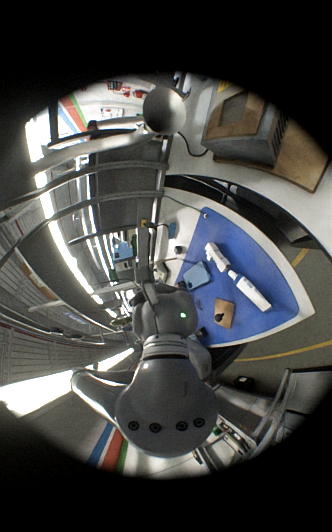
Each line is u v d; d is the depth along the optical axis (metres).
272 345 0.391
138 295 0.179
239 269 0.202
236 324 0.223
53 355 1.022
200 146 0.097
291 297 0.065
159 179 0.405
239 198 0.500
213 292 0.312
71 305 0.423
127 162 0.207
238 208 0.676
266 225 0.457
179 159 0.206
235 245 0.197
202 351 0.316
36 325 0.157
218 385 1.027
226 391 0.665
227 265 0.222
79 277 2.364
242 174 0.081
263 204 0.282
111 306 1.129
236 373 0.797
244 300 0.197
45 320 0.764
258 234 0.128
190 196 0.276
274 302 0.108
